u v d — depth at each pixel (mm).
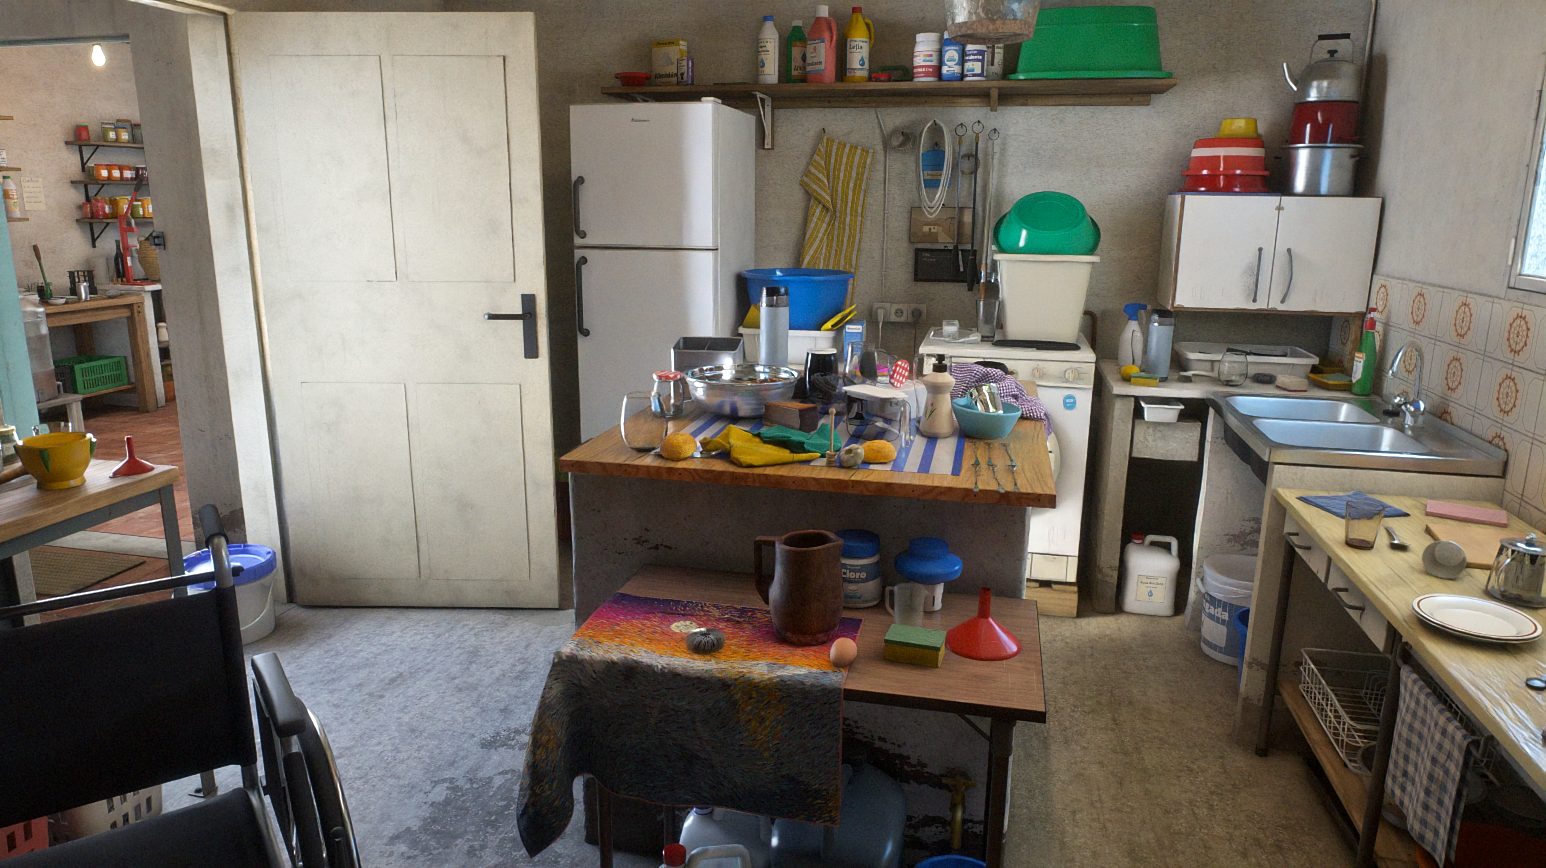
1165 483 4005
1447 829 1530
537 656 3186
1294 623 2594
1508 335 2427
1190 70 3649
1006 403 2140
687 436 1891
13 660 1421
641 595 1877
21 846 1975
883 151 3967
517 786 2479
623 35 4100
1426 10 3042
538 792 1633
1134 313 3721
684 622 1756
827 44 3682
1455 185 2786
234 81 3173
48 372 4559
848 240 4069
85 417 6532
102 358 6607
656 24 4059
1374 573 1936
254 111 3141
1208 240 3434
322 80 3116
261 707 1511
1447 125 2856
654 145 3462
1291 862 2210
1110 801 2437
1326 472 2495
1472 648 1608
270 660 1582
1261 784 2510
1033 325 3513
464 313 3292
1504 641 1586
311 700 2889
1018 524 1866
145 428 6239
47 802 1481
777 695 1547
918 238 3994
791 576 1641
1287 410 3176
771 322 2692
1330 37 3364
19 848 1971
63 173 6555
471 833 2292
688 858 1805
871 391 2017
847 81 3795
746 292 3981
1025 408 2255
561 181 4304
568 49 4165
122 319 6729
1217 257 3440
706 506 2002
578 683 1642
